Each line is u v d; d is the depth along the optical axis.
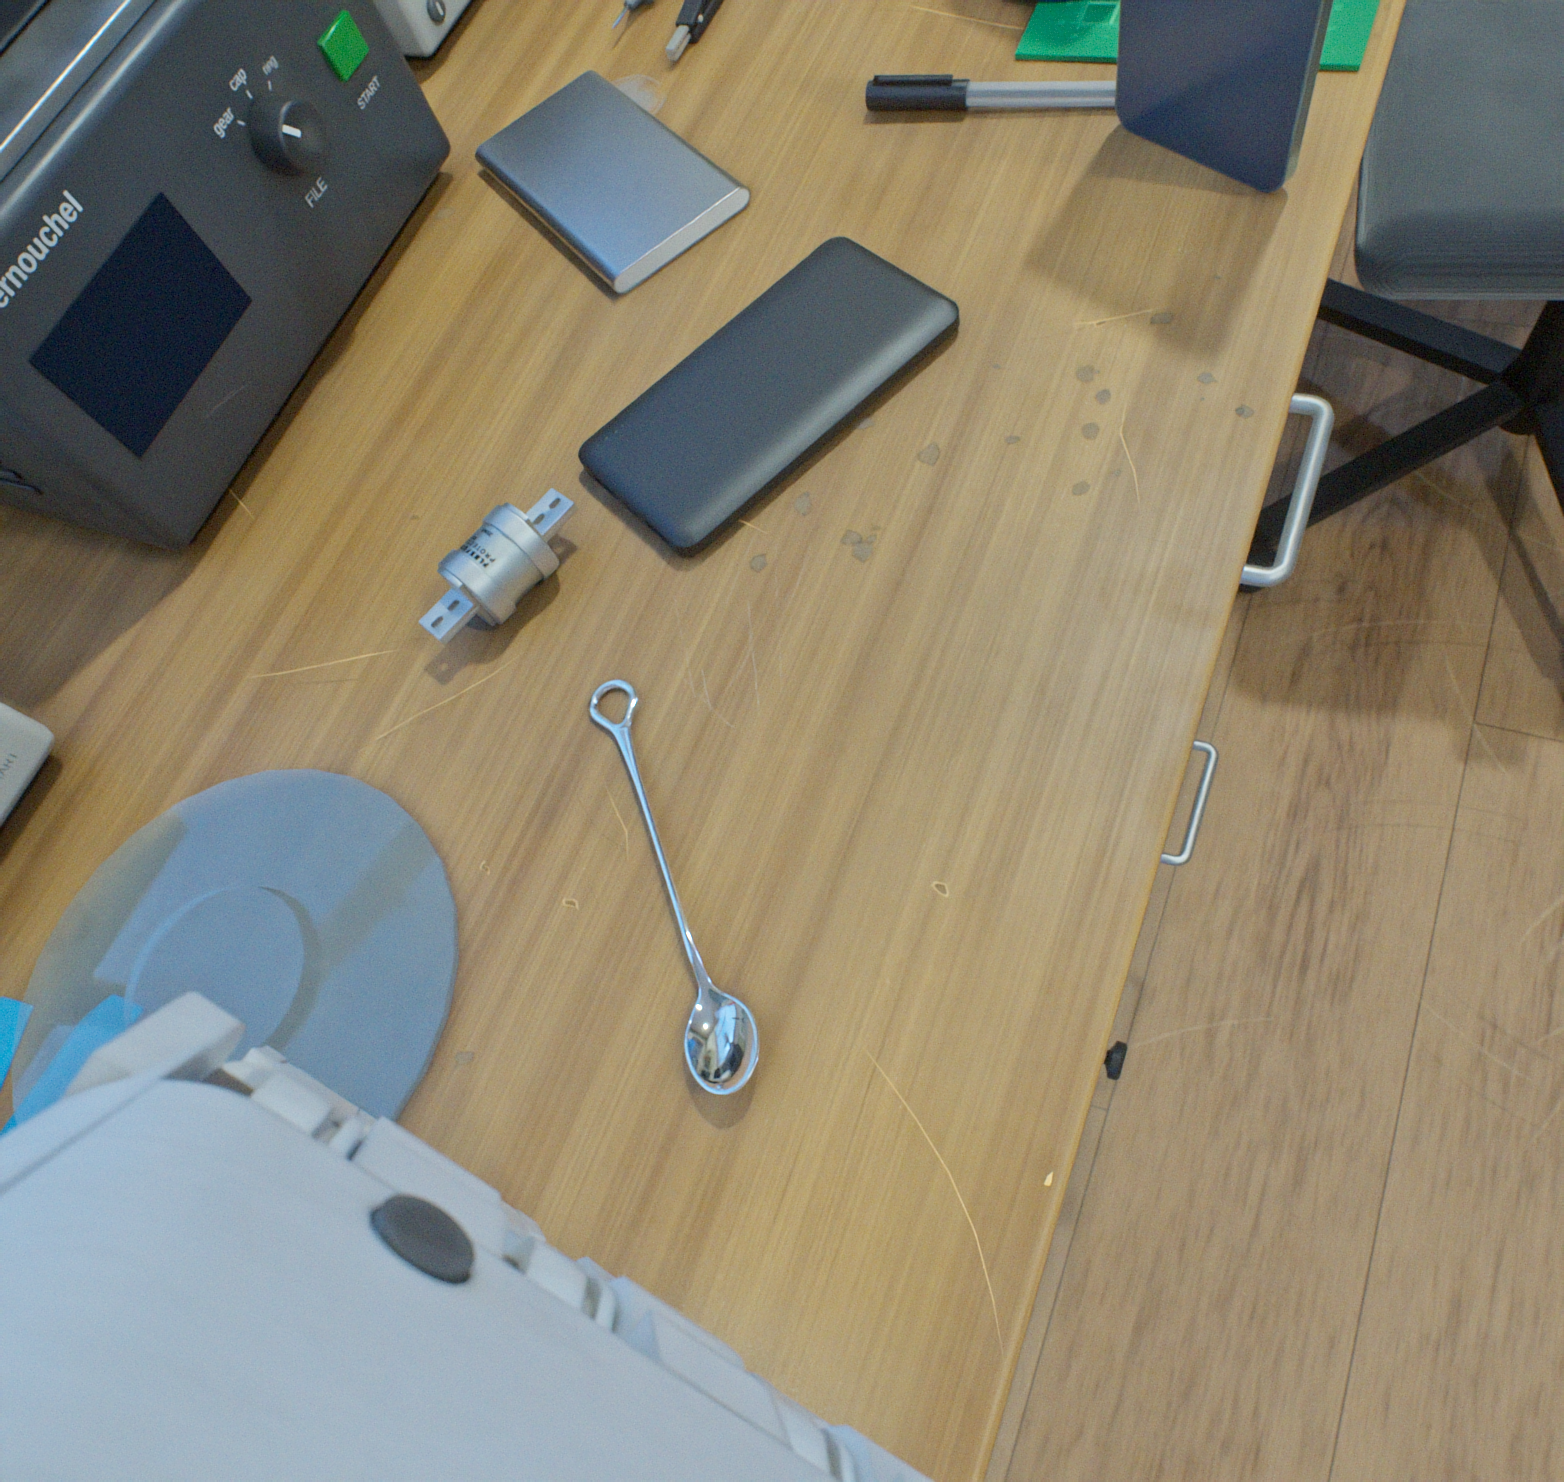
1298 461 1.201
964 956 0.298
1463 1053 0.928
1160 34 0.373
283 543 0.422
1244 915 1.013
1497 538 1.113
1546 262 0.694
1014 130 0.429
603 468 0.387
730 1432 0.057
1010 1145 0.276
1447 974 0.956
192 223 0.386
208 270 0.395
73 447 0.368
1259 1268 0.895
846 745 0.333
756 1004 0.305
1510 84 0.735
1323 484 1.073
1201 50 0.366
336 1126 0.069
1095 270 0.390
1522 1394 0.825
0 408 0.347
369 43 0.433
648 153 0.457
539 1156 0.301
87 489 0.386
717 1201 0.285
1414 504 1.149
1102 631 0.330
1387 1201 0.895
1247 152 0.380
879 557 0.359
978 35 0.458
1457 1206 0.883
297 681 0.391
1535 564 1.093
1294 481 1.191
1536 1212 0.870
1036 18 0.450
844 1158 0.283
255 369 0.424
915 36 0.467
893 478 0.371
